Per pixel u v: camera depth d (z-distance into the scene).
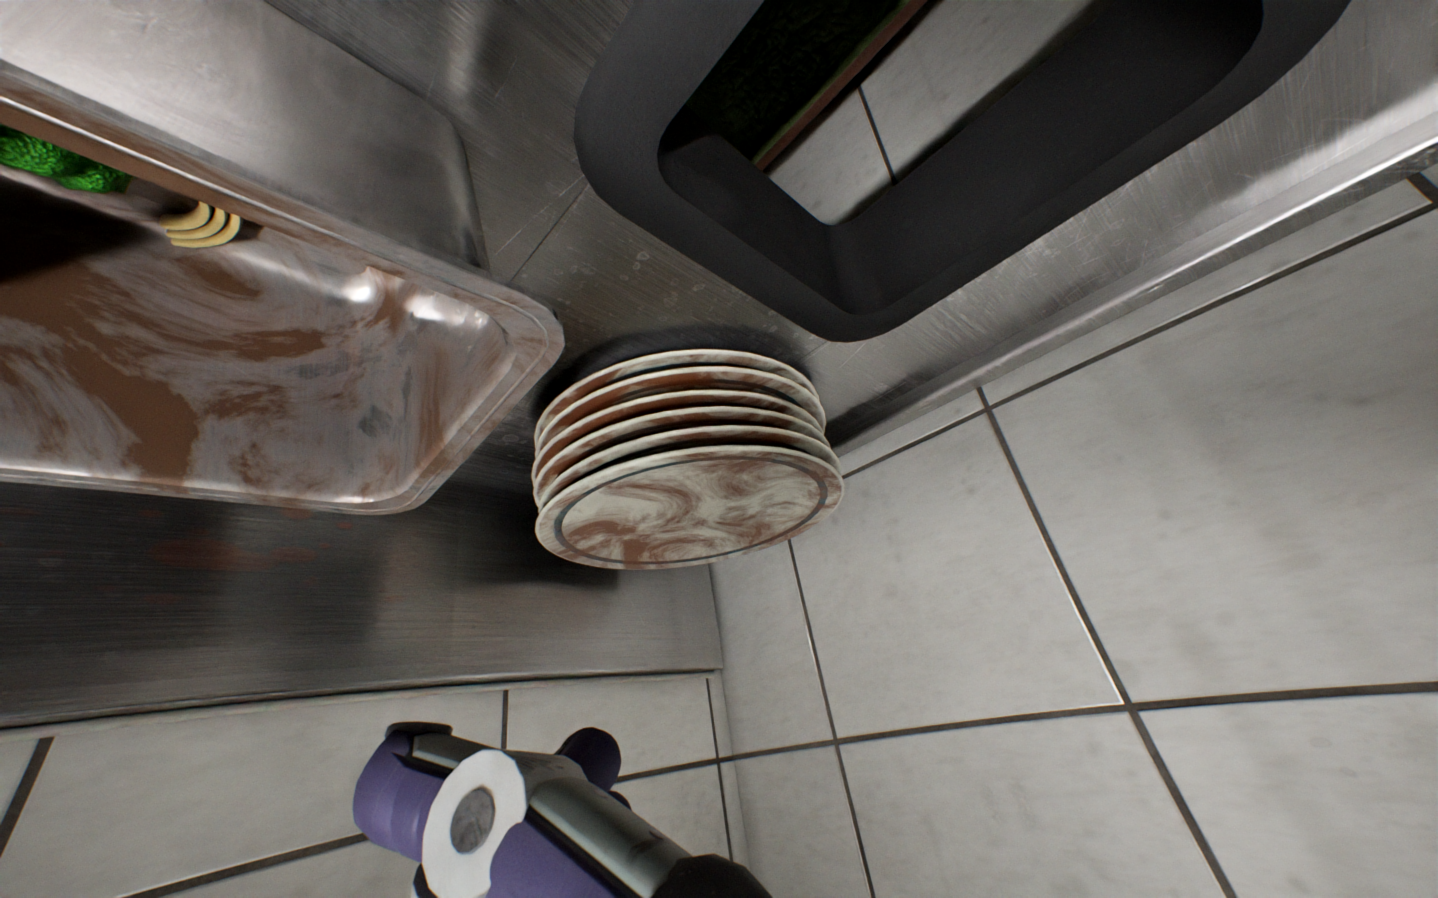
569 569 0.466
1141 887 0.336
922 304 0.338
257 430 0.239
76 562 0.294
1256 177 0.312
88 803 0.285
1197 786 0.327
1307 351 0.336
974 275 0.323
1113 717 0.355
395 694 0.362
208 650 0.308
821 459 0.341
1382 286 0.325
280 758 0.328
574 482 0.348
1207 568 0.341
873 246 0.351
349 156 0.166
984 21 0.524
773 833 0.493
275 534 0.345
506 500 0.453
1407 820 0.287
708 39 0.200
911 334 0.377
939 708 0.420
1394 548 0.303
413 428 0.241
